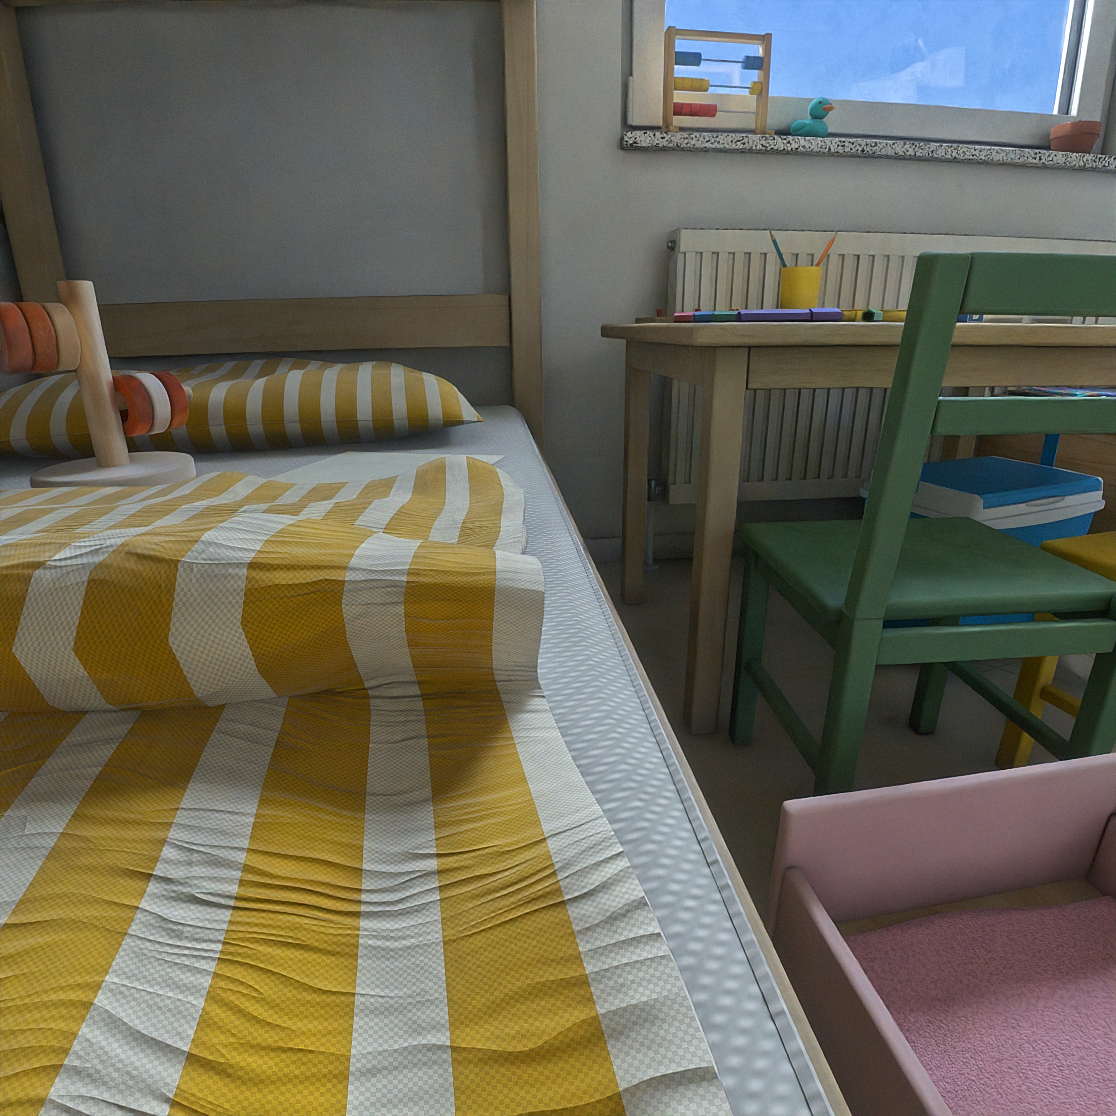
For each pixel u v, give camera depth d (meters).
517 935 0.122
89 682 0.176
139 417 0.634
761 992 0.153
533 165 1.158
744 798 0.756
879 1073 0.341
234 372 0.973
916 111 1.348
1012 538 0.710
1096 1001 0.405
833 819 0.442
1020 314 0.425
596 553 1.512
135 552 0.185
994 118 1.368
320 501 0.451
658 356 0.943
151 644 0.169
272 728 0.186
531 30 1.086
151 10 1.087
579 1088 0.096
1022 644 0.549
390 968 0.123
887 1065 0.333
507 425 1.000
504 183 1.245
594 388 1.397
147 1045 0.101
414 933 0.129
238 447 0.813
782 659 1.070
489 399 1.380
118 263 1.215
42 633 0.170
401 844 0.153
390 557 0.202
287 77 1.146
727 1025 0.141
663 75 1.236
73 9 1.072
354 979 0.120
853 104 1.332
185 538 0.191
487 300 1.243
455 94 1.185
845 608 0.541
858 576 0.516
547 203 1.266
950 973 0.430
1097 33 1.329
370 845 0.152
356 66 1.153
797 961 0.434
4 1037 0.098
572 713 0.256
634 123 1.303
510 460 0.740
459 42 1.158
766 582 0.774
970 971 0.431
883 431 0.472
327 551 0.198
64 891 0.126
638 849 0.188
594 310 1.343
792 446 1.390
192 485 0.488
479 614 0.191
